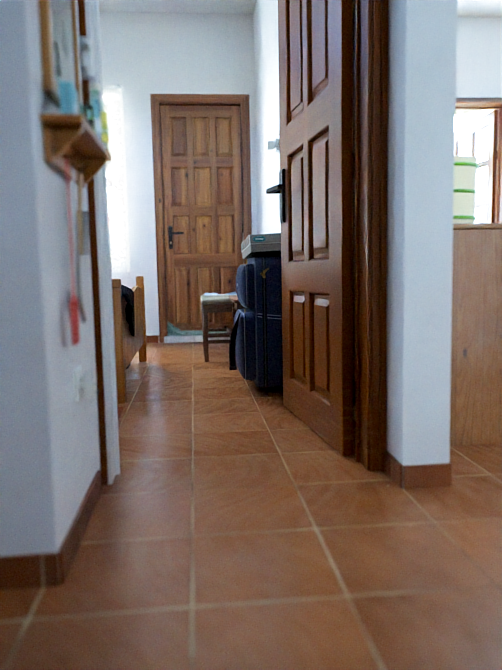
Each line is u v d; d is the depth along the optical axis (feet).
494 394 7.514
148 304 18.955
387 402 6.541
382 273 6.388
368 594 4.164
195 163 18.803
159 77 18.285
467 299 7.355
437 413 6.087
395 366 6.243
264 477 6.524
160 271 18.819
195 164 18.806
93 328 6.169
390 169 6.222
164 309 18.975
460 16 18.904
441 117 5.781
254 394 10.864
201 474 6.663
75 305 4.745
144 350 15.087
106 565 4.651
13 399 4.228
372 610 3.971
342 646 3.604
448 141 5.811
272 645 3.625
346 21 6.635
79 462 5.246
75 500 5.035
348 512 5.551
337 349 7.159
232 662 3.478
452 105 5.779
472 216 7.479
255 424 8.759
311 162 8.008
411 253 5.891
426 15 5.669
